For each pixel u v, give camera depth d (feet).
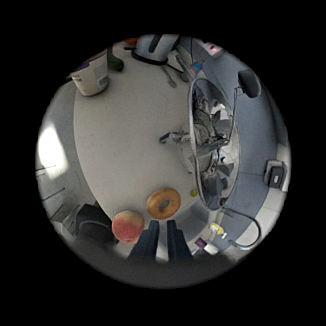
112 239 0.487
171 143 0.648
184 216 1.733
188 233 1.283
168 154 0.642
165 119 0.605
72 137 1.776
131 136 0.496
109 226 0.580
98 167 0.404
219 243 1.445
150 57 0.351
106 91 0.345
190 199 0.831
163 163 0.627
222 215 1.345
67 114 1.362
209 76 0.668
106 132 0.411
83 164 0.346
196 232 1.237
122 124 0.456
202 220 1.451
